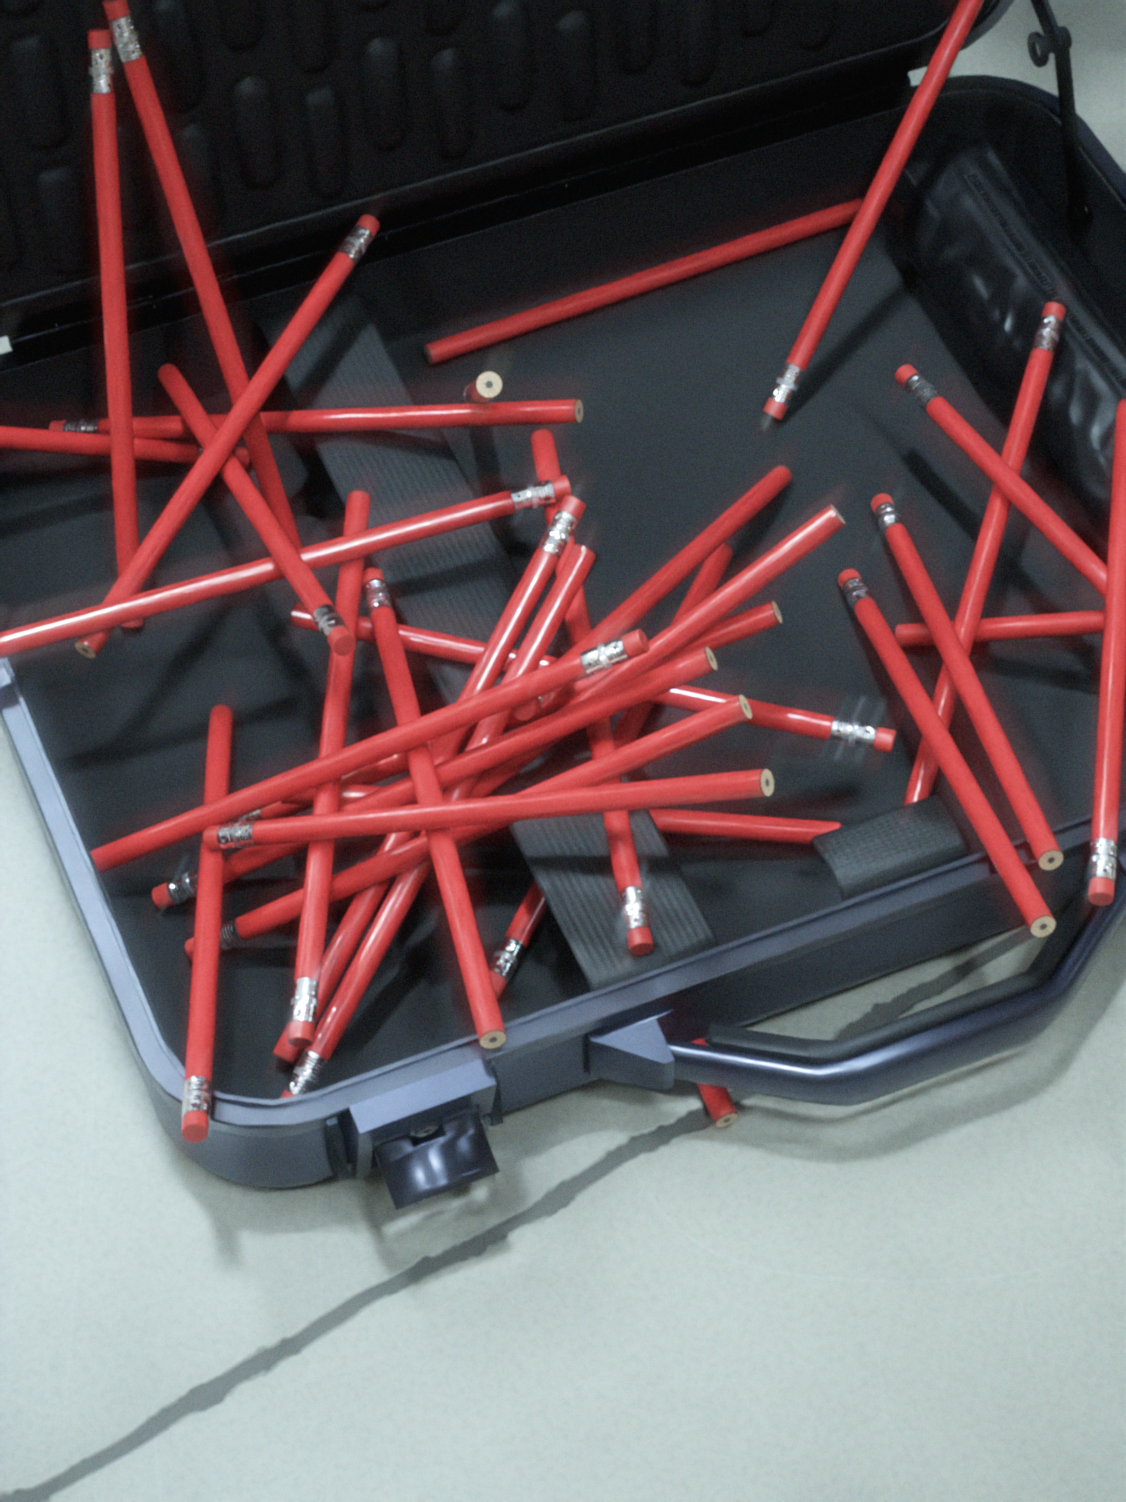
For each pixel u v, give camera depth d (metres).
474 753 0.945
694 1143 0.939
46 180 1.025
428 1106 0.879
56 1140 0.940
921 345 1.129
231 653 1.046
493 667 0.966
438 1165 0.893
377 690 1.036
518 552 1.072
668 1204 0.927
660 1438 0.883
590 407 1.112
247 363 1.109
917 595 1.035
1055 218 1.135
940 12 1.127
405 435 1.055
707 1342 0.900
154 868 0.994
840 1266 0.914
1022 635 1.025
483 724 0.958
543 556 0.973
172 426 1.071
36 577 1.066
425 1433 0.884
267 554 1.072
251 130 1.042
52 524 1.080
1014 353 1.087
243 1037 0.957
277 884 0.990
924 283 1.148
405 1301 0.908
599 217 1.125
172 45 1.008
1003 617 1.029
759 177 1.142
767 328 1.135
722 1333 0.902
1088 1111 0.945
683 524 1.079
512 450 1.100
